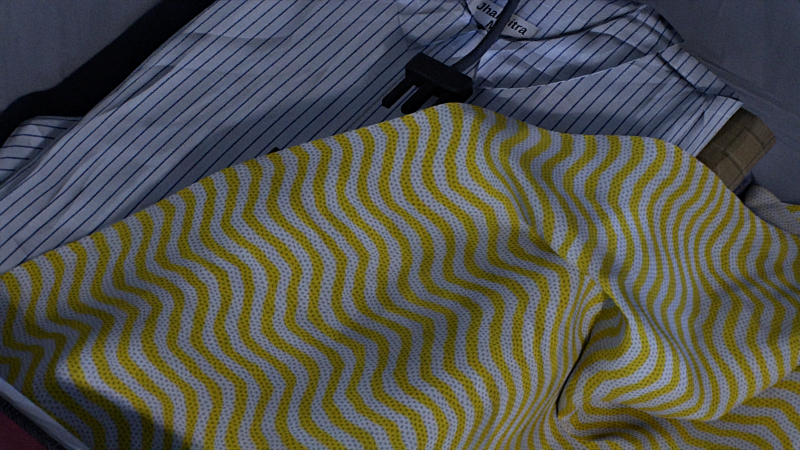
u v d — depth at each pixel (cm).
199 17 83.8
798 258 83.0
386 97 78.7
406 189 75.9
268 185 74.5
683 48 90.8
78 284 73.4
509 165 74.4
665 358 72.9
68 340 69.8
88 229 75.4
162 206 75.3
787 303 79.3
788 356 77.1
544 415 75.5
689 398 74.0
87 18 84.0
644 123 78.7
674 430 78.2
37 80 83.2
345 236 74.0
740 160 81.4
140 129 79.3
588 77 81.4
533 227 73.9
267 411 68.4
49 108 85.1
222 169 75.5
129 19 86.9
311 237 73.5
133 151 78.5
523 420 73.0
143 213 75.3
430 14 84.3
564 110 80.1
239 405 68.7
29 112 84.0
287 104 80.8
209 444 68.1
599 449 77.4
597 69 81.6
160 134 79.3
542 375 72.0
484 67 82.0
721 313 77.6
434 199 75.9
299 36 83.8
